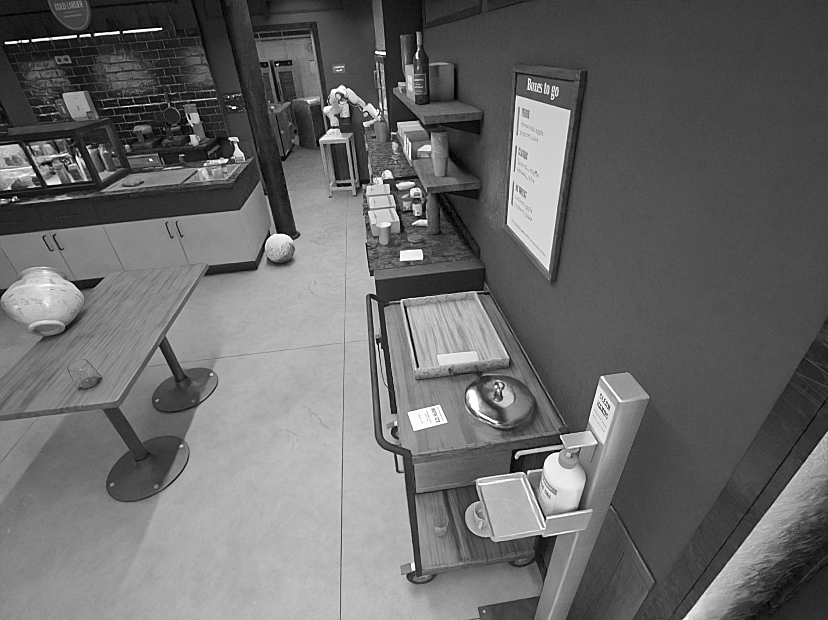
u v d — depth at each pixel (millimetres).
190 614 1570
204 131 5567
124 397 1572
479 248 1992
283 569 1696
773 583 734
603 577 1093
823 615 703
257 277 3946
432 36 2518
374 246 2206
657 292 757
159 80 5179
